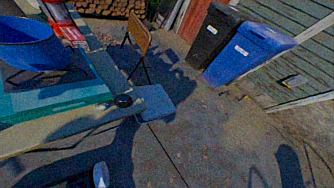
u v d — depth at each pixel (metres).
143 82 1.431
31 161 0.755
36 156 0.776
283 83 1.381
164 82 1.534
